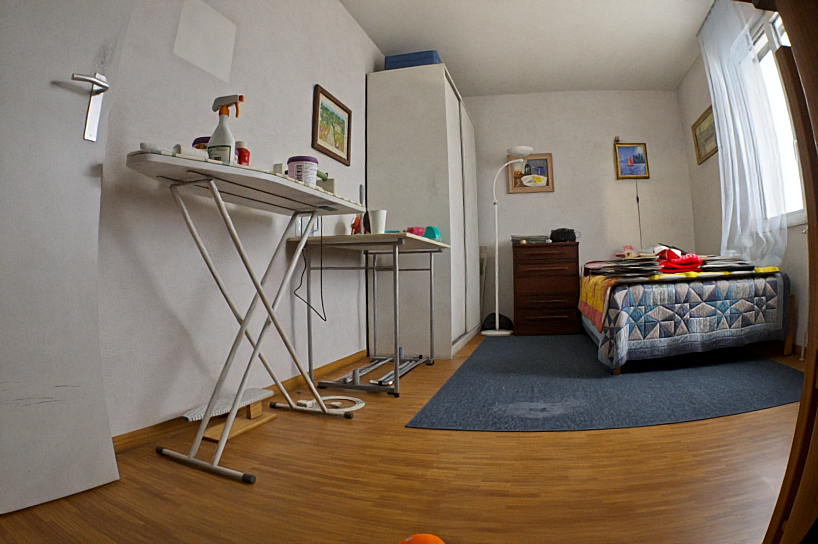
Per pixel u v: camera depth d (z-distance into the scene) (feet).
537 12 9.658
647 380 6.399
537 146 14.709
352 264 9.884
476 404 6.164
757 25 6.527
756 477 2.422
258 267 6.538
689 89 11.719
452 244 10.662
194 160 3.559
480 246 14.675
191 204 5.178
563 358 9.111
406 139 10.464
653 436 4.045
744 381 5.139
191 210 5.177
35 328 2.549
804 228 5.722
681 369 6.715
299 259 7.714
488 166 15.197
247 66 6.246
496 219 14.019
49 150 2.716
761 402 4.068
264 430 5.041
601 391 6.179
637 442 3.980
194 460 3.729
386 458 4.293
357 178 10.307
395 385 6.798
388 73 10.722
